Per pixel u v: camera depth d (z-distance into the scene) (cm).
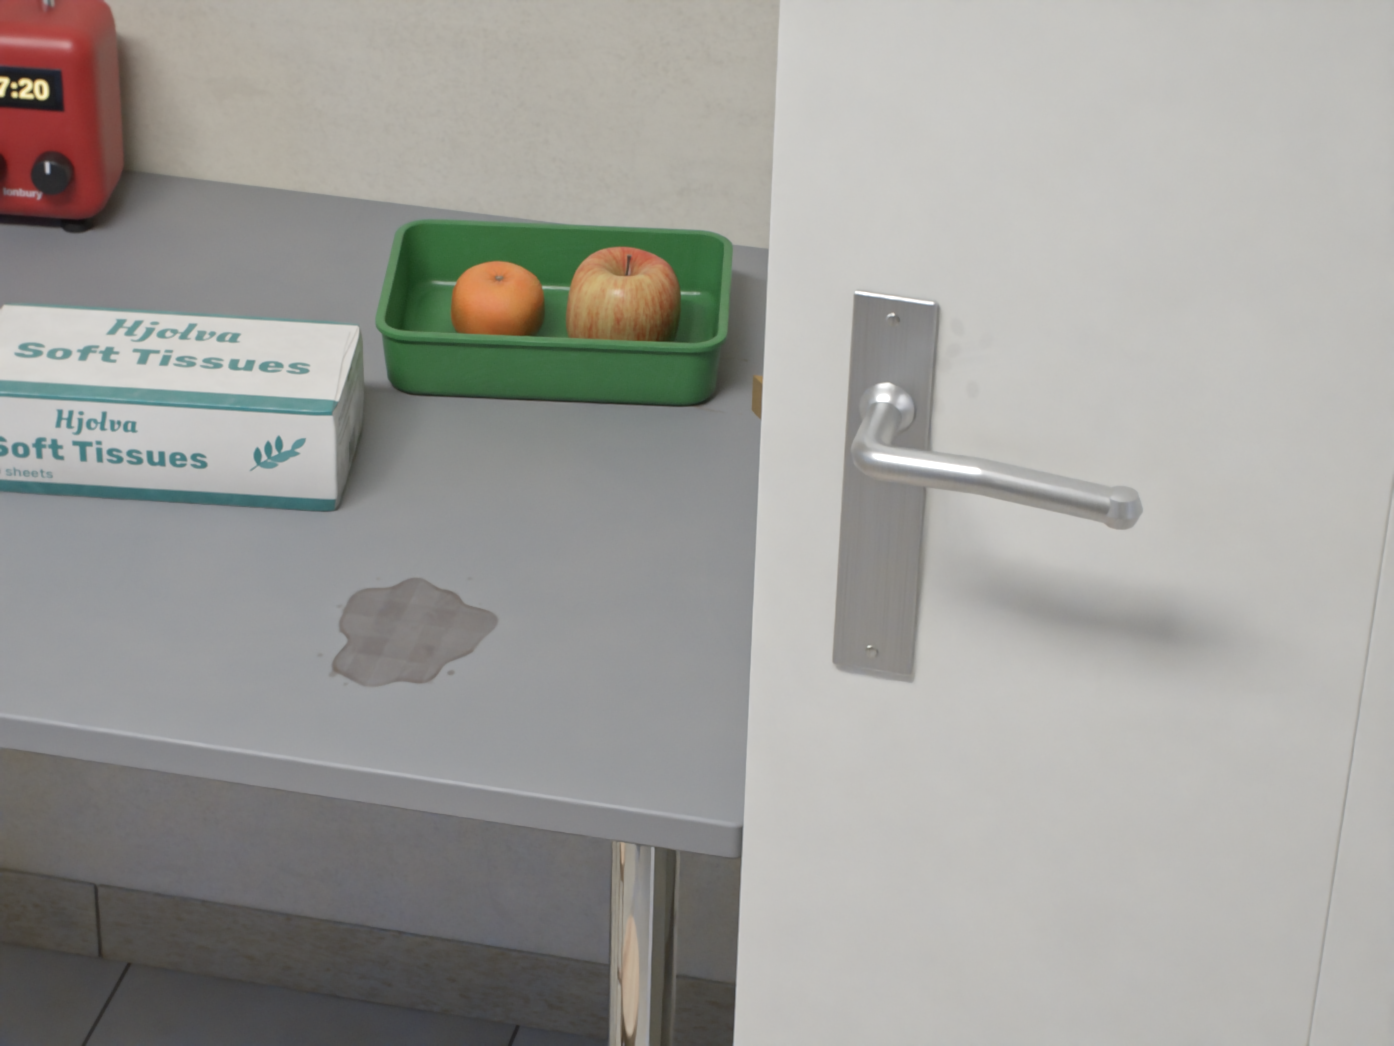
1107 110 168.6
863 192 174.0
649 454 238.7
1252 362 173.3
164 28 264.8
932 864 193.4
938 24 168.6
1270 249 170.1
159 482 231.7
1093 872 191.0
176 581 225.0
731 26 254.9
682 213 263.4
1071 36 167.2
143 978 310.2
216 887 306.0
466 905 301.2
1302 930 189.4
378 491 234.2
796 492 183.7
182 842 304.3
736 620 222.7
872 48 170.1
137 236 262.5
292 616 222.1
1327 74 164.9
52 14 255.9
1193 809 187.3
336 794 210.6
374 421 241.5
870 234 175.1
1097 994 195.0
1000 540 182.0
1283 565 178.6
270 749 210.6
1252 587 179.6
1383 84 164.5
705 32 255.6
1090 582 181.9
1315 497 176.2
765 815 194.6
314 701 214.7
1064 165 170.6
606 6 256.2
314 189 269.0
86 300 254.4
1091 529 180.3
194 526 230.3
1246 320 172.3
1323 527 176.9
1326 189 167.8
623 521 231.8
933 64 169.7
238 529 230.1
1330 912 188.4
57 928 311.5
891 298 176.1
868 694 188.8
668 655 219.4
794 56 171.3
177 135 269.2
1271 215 169.2
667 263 246.5
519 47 259.3
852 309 177.2
